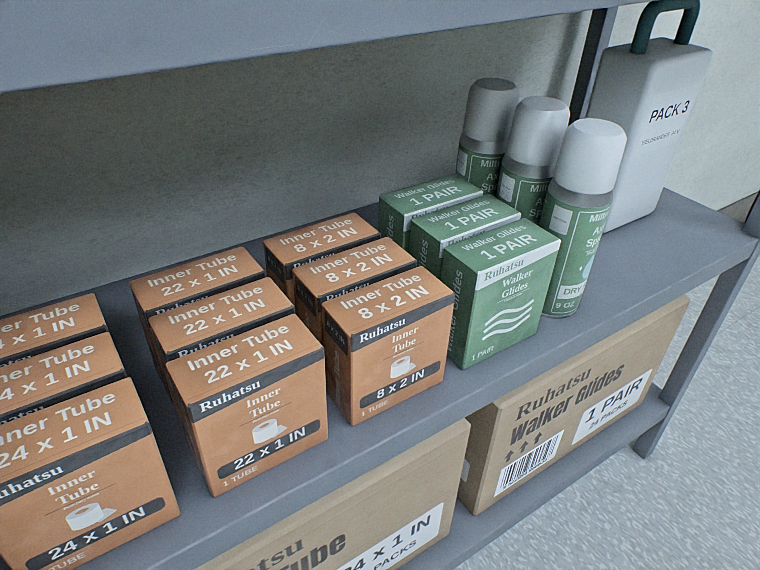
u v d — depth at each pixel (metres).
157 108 0.550
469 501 0.726
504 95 0.539
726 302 0.759
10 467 0.298
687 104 0.637
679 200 0.772
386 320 0.401
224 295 0.419
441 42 0.700
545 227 0.519
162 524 0.379
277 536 0.479
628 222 0.711
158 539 0.370
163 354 0.387
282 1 0.215
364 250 0.472
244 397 0.357
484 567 0.818
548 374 0.638
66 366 0.357
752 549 0.852
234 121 0.602
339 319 0.401
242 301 0.414
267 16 0.215
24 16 0.173
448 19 0.263
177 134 0.575
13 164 0.505
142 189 0.584
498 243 0.469
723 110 1.218
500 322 0.492
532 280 0.485
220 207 0.647
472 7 0.267
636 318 0.604
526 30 0.770
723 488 0.935
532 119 0.501
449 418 0.479
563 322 0.558
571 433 0.773
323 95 0.646
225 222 0.662
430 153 0.791
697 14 0.604
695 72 0.611
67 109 0.507
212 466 0.375
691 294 1.360
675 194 0.786
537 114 0.499
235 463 0.387
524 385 0.624
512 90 0.543
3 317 0.540
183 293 0.419
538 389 0.626
